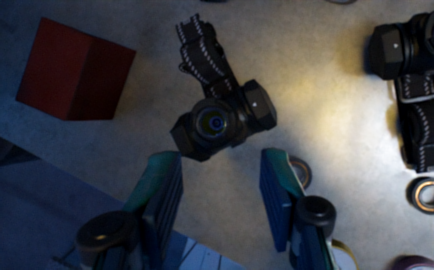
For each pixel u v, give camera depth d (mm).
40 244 1275
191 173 246
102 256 63
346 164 233
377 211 232
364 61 228
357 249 235
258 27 235
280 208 88
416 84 218
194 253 1037
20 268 1291
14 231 1285
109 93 233
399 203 230
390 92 227
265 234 242
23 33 256
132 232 70
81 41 196
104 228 69
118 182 254
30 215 1273
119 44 240
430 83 217
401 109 225
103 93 226
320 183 236
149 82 246
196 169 246
